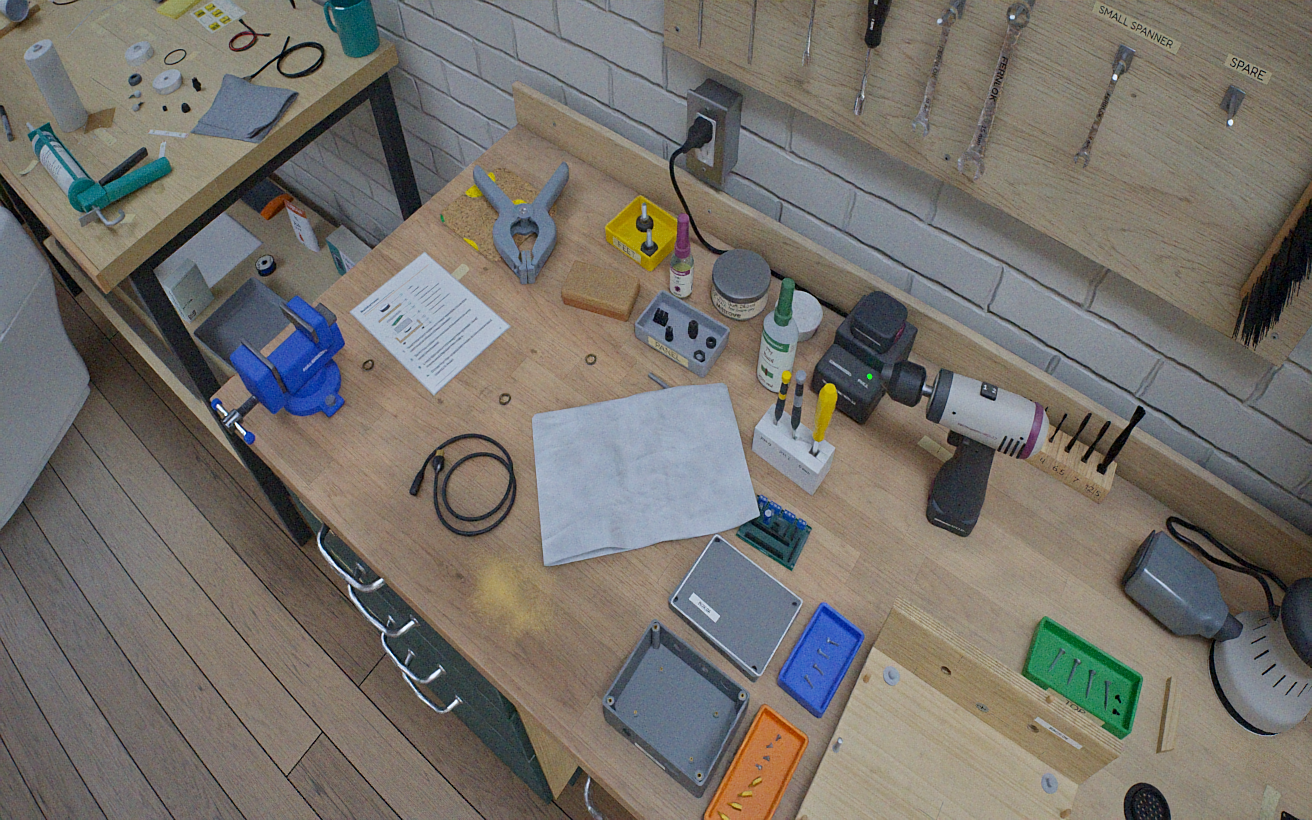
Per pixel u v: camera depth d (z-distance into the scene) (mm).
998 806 749
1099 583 912
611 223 1203
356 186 2079
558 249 1205
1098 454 975
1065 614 891
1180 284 805
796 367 1084
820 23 905
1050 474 991
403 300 1145
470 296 1150
